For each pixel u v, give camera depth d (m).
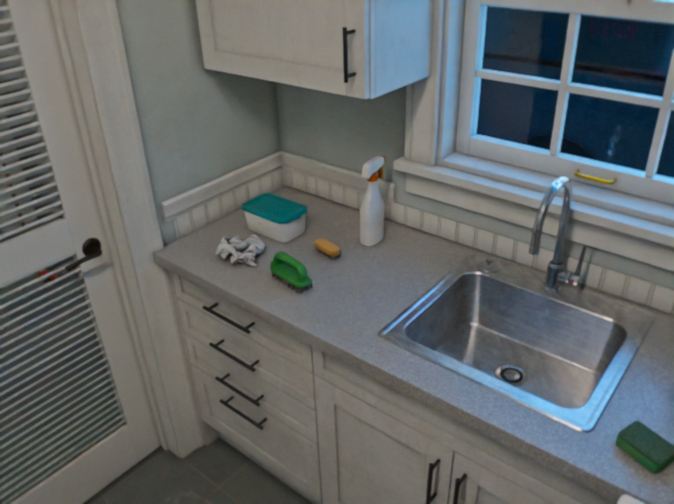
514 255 1.743
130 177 1.726
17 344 2.928
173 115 1.794
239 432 2.115
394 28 1.458
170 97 1.766
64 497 2.033
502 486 1.331
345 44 1.378
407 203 1.929
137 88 1.670
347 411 1.604
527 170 1.686
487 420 1.223
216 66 1.763
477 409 1.251
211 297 1.838
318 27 1.468
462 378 1.334
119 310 1.984
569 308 1.559
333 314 1.558
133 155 1.710
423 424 1.420
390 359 1.398
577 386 1.534
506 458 1.296
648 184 1.489
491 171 1.686
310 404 1.710
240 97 1.981
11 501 1.886
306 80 1.556
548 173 1.655
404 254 1.809
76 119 1.662
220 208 2.061
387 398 1.480
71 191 1.718
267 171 2.175
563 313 1.576
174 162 1.851
